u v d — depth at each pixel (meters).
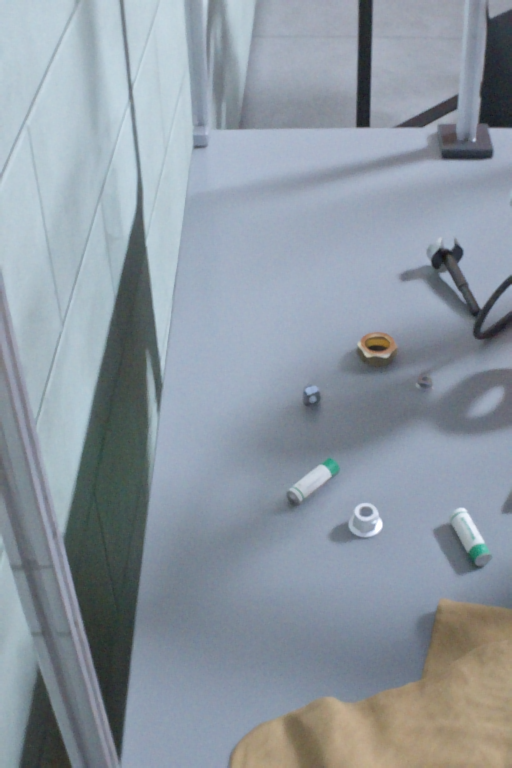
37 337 0.889
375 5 3.347
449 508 0.905
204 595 0.849
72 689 0.537
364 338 1.039
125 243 1.270
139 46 1.329
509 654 0.790
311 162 1.294
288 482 0.932
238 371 1.034
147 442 1.445
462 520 0.876
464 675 0.779
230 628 0.826
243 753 0.745
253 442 0.967
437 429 0.972
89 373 1.088
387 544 0.880
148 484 1.456
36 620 0.498
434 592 0.844
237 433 0.975
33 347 0.877
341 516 0.903
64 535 0.986
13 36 0.794
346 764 0.721
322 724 0.744
